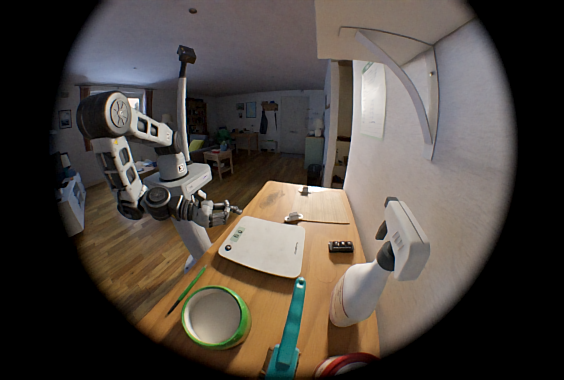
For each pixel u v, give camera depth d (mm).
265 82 3228
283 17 893
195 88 3171
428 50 90
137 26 454
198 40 1087
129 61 878
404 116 191
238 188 2024
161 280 390
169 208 218
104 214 583
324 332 72
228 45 1344
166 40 871
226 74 2441
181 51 447
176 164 444
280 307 128
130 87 1537
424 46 89
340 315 79
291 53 1664
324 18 111
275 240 292
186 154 634
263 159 3728
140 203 175
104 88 1002
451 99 75
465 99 53
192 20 729
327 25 124
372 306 62
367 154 391
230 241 272
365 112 419
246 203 1635
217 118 5115
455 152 74
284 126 4363
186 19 686
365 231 294
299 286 136
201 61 1656
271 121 4457
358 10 84
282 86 3635
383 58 124
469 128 52
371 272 88
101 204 671
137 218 165
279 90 4152
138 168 1383
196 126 3895
